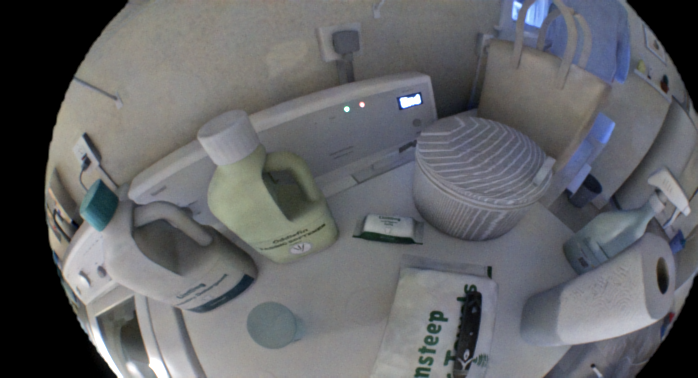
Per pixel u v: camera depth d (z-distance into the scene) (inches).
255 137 7.46
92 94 5.64
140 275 5.63
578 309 5.78
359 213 16.16
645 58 14.36
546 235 13.81
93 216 3.53
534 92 17.49
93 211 3.51
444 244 14.13
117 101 8.94
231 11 10.78
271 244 10.91
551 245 13.20
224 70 14.90
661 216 42.08
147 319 9.07
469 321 6.44
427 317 7.06
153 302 10.40
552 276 11.61
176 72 11.98
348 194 17.43
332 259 13.78
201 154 12.74
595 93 11.38
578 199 53.00
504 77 19.78
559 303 7.31
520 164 10.94
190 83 13.67
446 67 28.52
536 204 15.80
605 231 8.73
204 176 13.42
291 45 16.66
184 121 15.77
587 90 11.96
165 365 6.75
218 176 7.58
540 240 13.60
